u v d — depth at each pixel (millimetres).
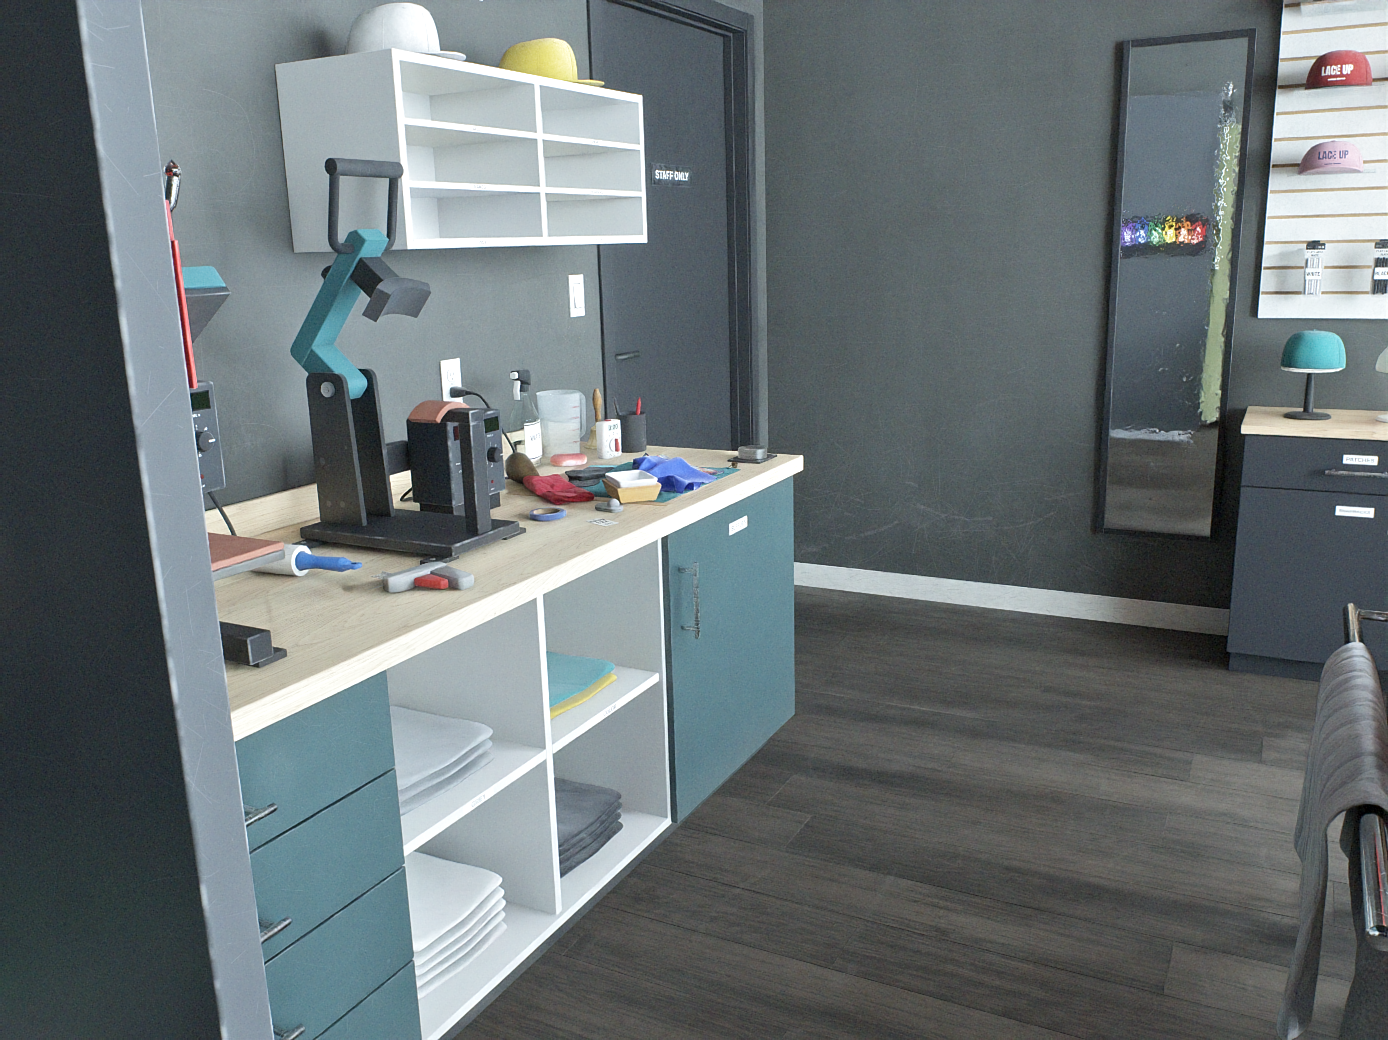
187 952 670
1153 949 2195
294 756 1516
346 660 1559
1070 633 3945
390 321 2601
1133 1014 2014
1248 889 2384
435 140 2498
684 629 2466
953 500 4229
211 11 2113
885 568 4414
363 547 2153
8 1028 794
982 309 4029
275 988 1520
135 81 570
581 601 2512
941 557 4299
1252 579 3417
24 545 657
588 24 3183
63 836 705
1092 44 3681
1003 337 4016
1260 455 3334
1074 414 3961
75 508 627
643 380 3778
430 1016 1898
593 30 3195
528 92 2514
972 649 3821
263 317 2282
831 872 2500
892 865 2520
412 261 2648
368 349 2547
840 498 4437
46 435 625
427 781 1899
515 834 2181
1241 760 2965
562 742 2144
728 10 3896
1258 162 3538
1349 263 3465
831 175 4175
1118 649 3780
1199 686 3454
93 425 604
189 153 2099
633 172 2938
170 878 662
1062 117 3771
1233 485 3774
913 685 3529
